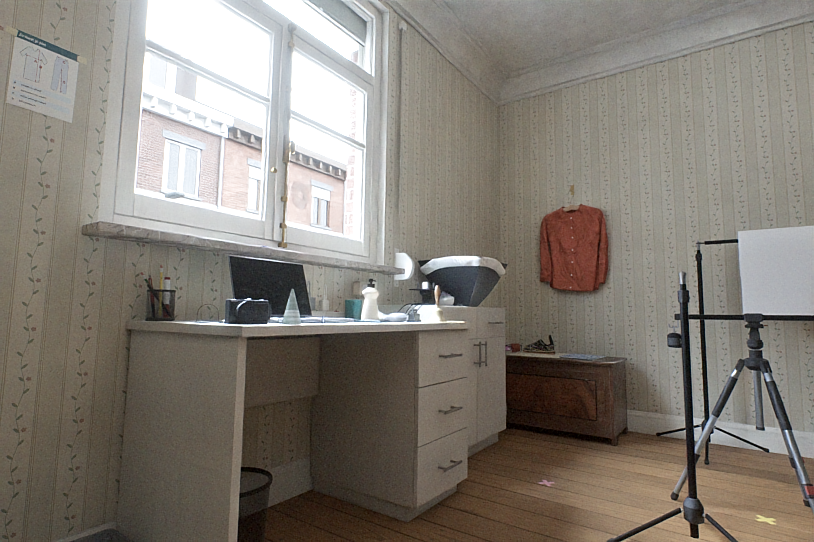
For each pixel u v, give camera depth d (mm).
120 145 1470
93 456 1323
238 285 1501
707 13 2909
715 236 2910
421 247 2821
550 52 3390
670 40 3112
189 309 1581
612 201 3291
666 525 1689
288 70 2068
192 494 1140
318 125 2209
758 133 2830
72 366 1291
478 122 3585
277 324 1243
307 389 1938
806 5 2715
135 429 1337
